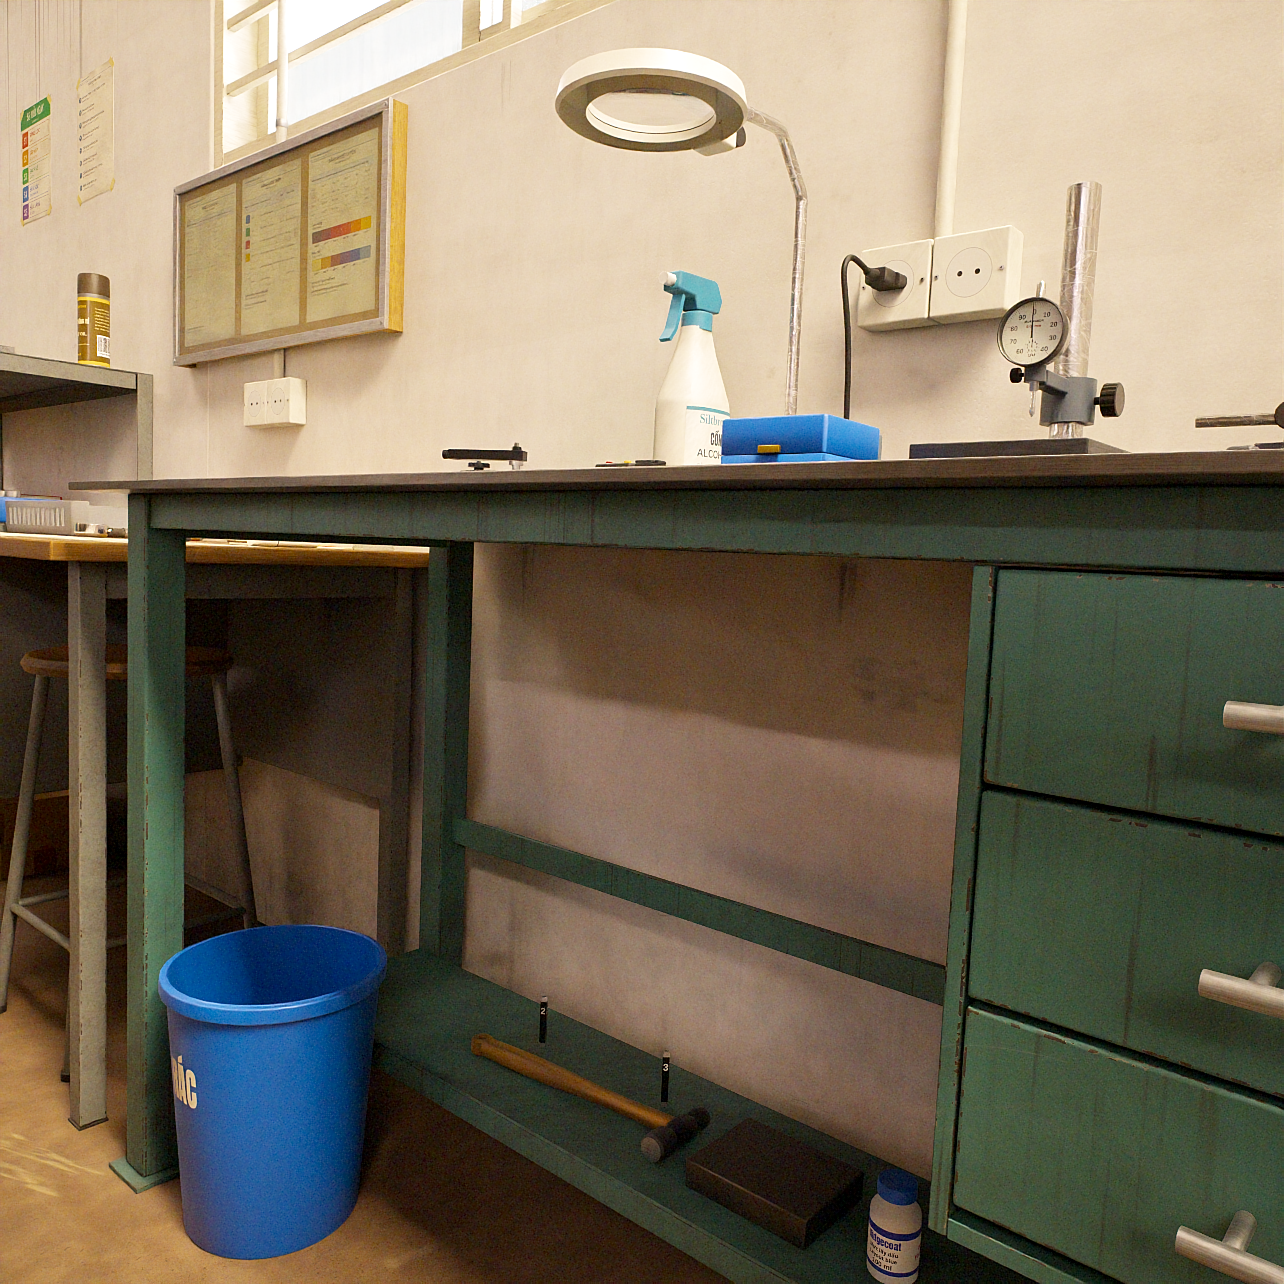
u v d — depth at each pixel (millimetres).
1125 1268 522
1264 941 476
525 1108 1173
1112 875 519
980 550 560
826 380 1231
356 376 1851
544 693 1566
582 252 1482
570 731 1532
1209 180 962
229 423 2149
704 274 1343
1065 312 957
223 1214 1137
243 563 1451
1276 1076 475
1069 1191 538
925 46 1136
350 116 1769
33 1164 1300
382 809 1730
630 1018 1475
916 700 1171
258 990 1318
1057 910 537
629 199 1421
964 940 573
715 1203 1016
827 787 1251
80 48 2555
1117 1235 524
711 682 1359
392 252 1727
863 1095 1234
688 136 1037
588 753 1510
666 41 1369
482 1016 1397
